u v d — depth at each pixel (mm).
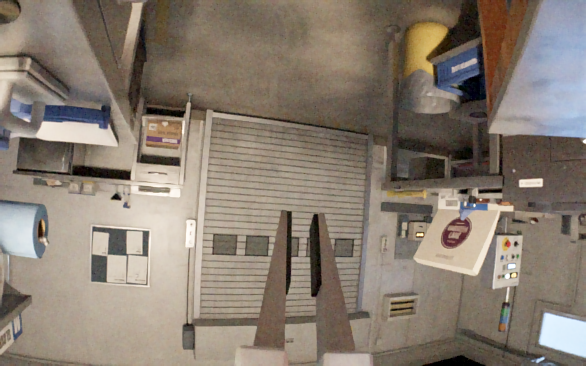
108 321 3501
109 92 403
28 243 675
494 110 350
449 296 5134
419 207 4911
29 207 700
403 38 1901
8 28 210
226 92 3231
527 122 346
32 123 342
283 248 131
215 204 3913
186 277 3829
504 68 278
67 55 279
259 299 4049
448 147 5003
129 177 3652
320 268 127
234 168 3998
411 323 4865
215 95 3342
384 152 4753
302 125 4284
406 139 4743
